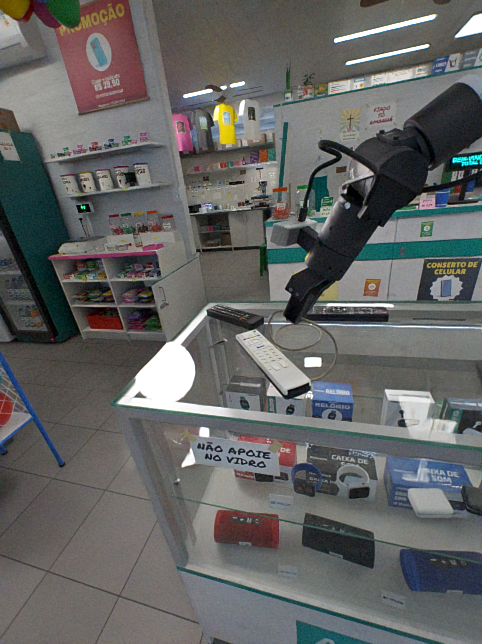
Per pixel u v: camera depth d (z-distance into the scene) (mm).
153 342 2813
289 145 2122
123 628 954
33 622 992
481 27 3738
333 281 406
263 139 5779
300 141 3409
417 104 2995
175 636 924
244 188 6510
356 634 613
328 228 342
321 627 642
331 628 631
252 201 6593
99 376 2361
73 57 2287
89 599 1034
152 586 1049
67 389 2241
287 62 4226
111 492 1406
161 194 2620
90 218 2925
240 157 6244
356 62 4529
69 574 1111
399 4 3060
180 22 2937
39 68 2402
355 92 3080
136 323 2791
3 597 1066
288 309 429
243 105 5129
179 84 4590
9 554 1199
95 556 1158
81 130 2545
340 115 3201
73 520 1300
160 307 2207
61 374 2452
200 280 2905
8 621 1002
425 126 268
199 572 677
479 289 1686
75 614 1000
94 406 2017
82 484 1463
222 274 4798
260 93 5512
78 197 2776
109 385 2230
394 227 1655
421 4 3118
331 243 342
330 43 3782
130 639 928
